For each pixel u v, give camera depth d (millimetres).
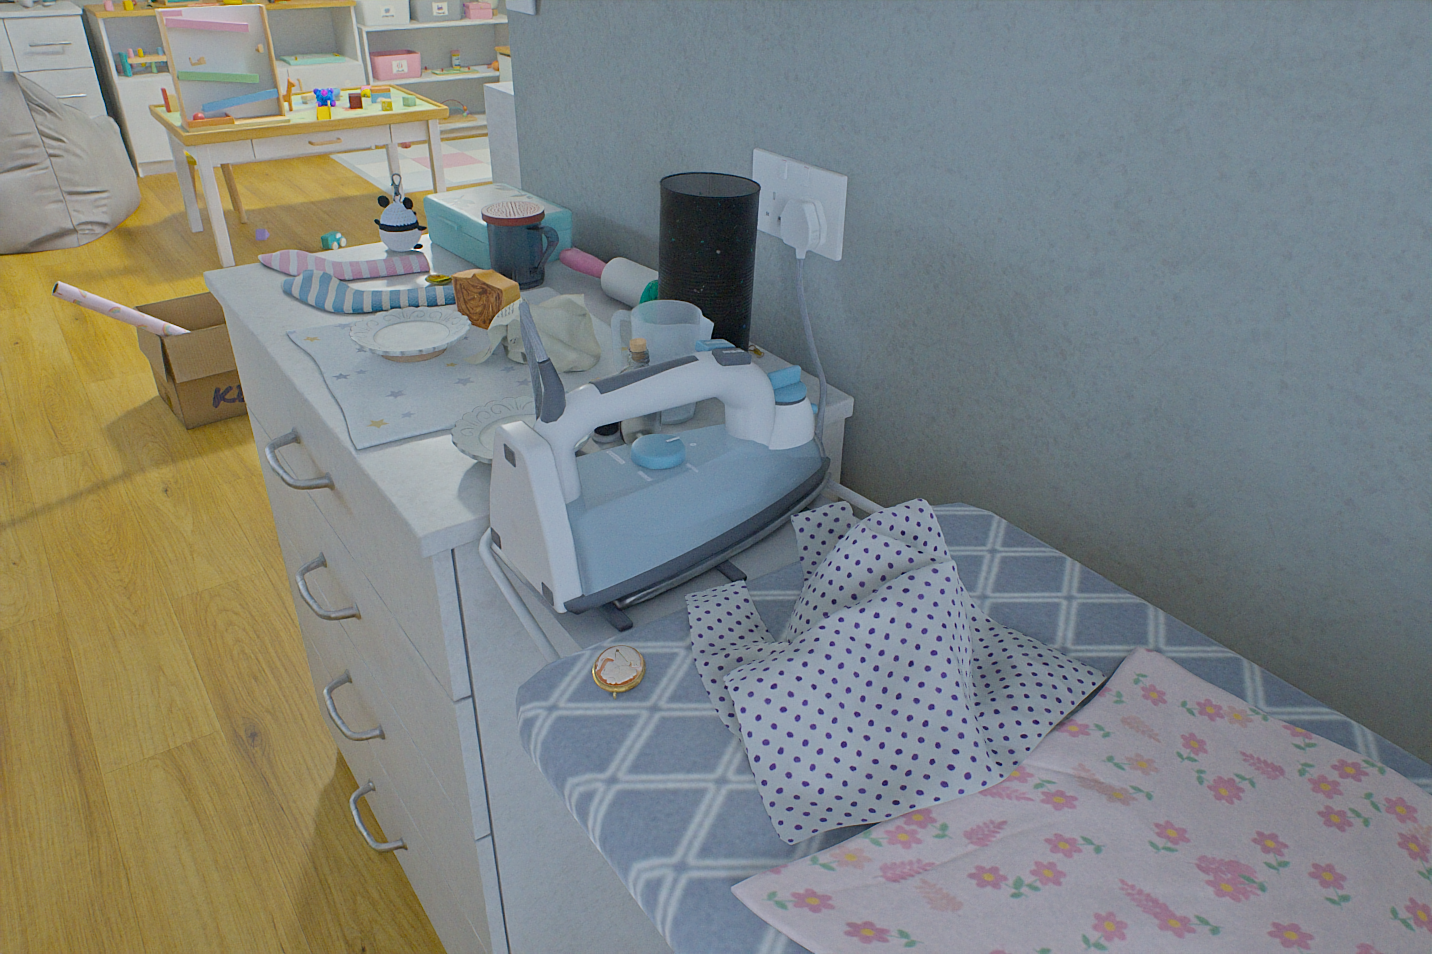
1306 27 635
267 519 2430
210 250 4163
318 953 1452
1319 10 626
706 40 1132
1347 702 737
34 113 3943
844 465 1144
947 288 942
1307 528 725
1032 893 505
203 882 1552
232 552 2309
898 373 1028
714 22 1111
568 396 701
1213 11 678
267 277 1357
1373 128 620
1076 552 904
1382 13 600
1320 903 502
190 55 3752
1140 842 532
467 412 964
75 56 4770
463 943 1251
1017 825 541
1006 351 905
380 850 1391
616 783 566
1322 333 679
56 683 1929
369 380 1076
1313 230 665
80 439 2760
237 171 5279
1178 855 525
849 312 1064
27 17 4610
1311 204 662
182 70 3757
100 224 4279
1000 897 503
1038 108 809
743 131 1123
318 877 1563
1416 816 549
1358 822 546
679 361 741
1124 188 767
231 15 3774
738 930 488
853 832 539
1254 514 755
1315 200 659
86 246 4186
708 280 1016
